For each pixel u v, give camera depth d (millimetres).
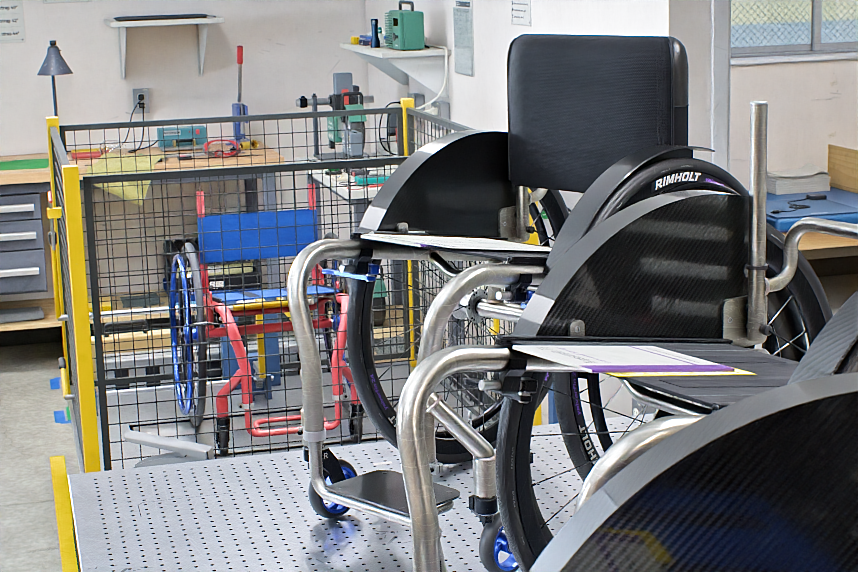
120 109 7635
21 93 7509
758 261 2120
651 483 1158
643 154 2554
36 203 6976
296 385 5825
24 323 7127
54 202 5589
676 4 4293
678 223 2074
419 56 6366
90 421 4344
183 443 3544
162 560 2576
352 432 5143
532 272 2441
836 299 8172
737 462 1166
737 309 2145
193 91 7706
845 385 1186
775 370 1926
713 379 1803
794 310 2298
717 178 2667
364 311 2771
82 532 2713
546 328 1985
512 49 2873
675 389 1706
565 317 1998
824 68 8509
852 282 8563
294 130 7863
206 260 5335
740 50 8554
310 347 2560
